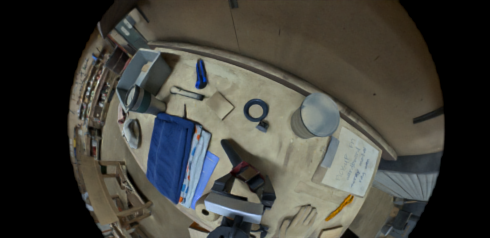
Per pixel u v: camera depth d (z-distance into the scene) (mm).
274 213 309
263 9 175
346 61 194
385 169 343
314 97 253
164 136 324
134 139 330
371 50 120
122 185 888
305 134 289
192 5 190
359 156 322
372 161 312
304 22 167
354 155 325
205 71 414
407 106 117
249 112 373
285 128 359
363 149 325
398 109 156
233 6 182
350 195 290
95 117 965
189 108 387
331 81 287
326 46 195
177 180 303
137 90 226
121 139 1302
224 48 389
